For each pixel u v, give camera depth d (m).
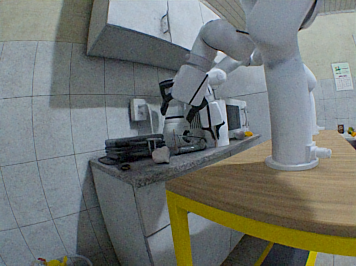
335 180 0.161
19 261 0.343
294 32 0.182
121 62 0.871
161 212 0.457
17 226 0.400
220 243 0.733
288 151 0.263
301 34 1.723
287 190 0.182
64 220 0.593
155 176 0.420
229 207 0.185
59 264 0.341
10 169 0.426
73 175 0.662
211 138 0.800
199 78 0.436
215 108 0.697
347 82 1.367
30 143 0.512
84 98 0.717
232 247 0.858
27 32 0.439
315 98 1.792
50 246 0.503
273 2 0.177
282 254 0.589
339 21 1.188
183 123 0.862
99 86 0.776
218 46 0.343
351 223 0.074
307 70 0.564
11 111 0.438
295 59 0.254
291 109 0.251
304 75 0.243
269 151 0.439
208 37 0.330
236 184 0.240
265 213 0.147
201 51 0.395
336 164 0.215
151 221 0.427
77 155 0.686
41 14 0.470
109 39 0.610
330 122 1.665
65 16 0.578
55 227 0.550
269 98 0.298
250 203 0.173
